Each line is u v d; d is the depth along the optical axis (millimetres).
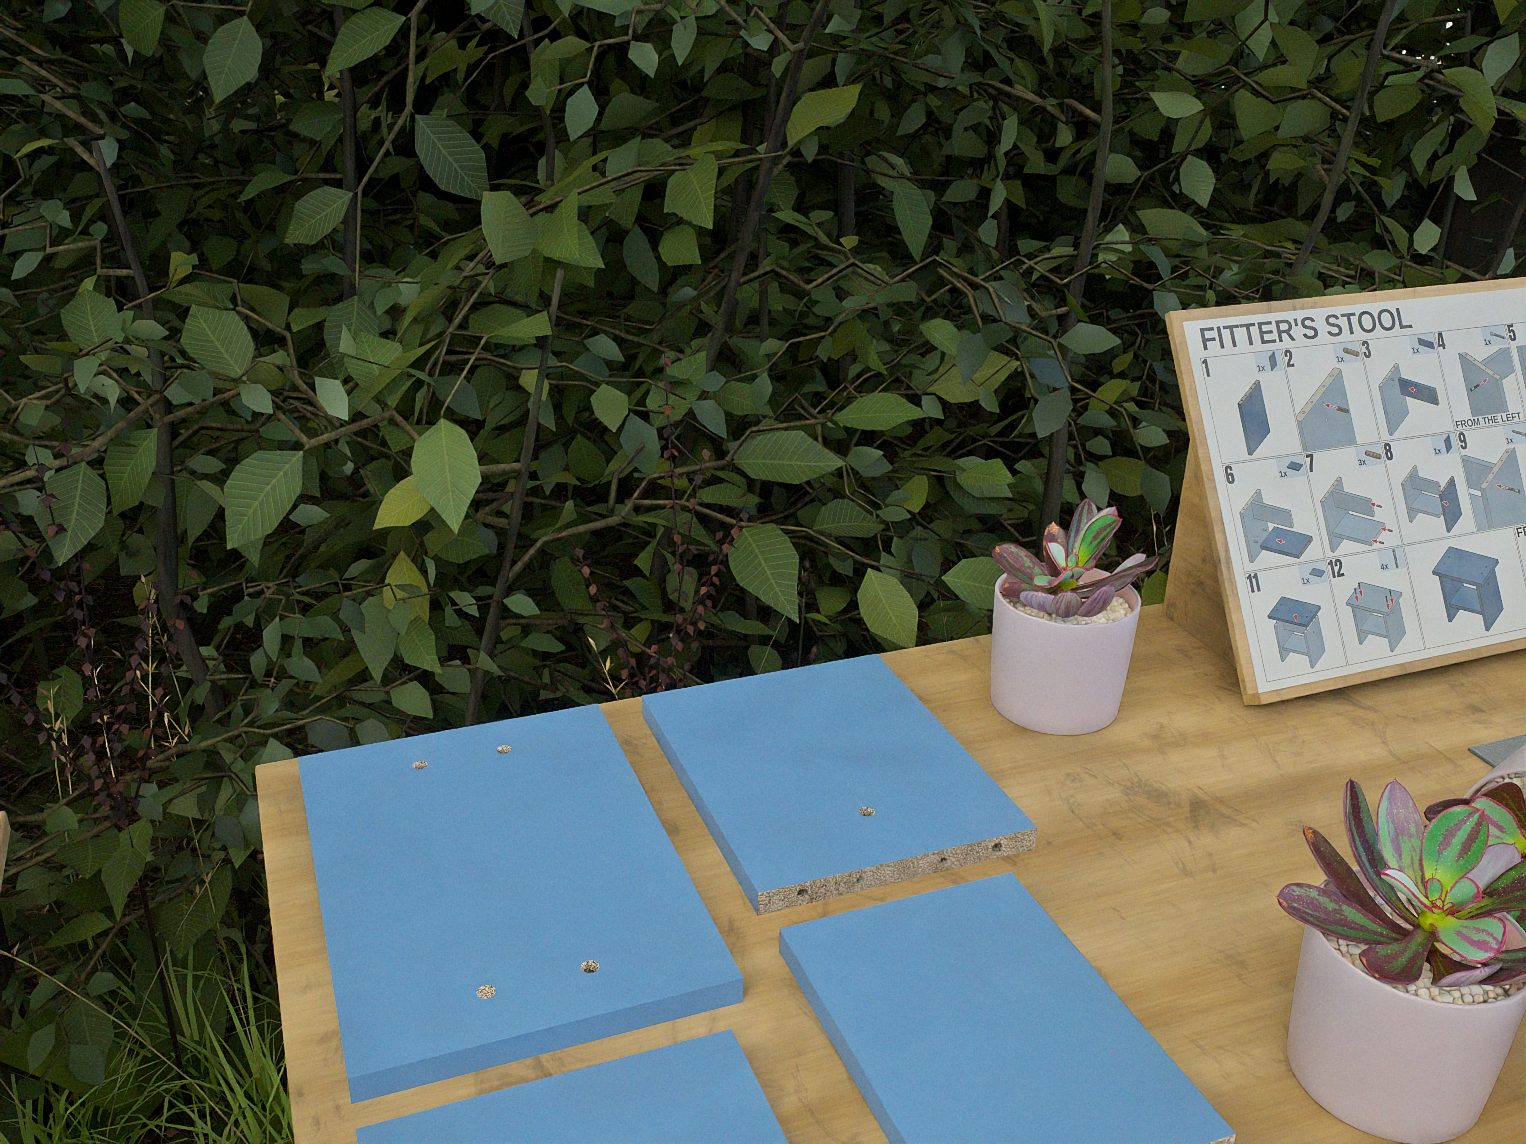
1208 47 1647
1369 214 3246
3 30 1472
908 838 924
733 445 1606
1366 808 766
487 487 1605
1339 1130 733
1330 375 1159
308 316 1425
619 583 2164
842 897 896
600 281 2088
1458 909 705
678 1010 795
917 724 1051
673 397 1612
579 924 842
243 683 2140
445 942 825
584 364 1612
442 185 1388
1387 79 1773
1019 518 2404
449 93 2135
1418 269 1779
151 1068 1623
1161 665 1175
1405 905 768
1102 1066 746
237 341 1312
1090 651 1037
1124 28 2219
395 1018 769
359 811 940
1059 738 1070
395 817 935
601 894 867
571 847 909
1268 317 1147
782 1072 762
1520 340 1230
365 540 1799
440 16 6510
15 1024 1415
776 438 1500
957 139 1744
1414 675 1167
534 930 836
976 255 2192
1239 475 1118
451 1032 760
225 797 1518
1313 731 1086
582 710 1061
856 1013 778
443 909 852
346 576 1500
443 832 921
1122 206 2425
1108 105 1465
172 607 1567
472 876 881
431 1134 698
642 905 858
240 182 2540
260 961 1603
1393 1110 716
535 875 883
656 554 1867
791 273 1670
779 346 1625
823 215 1750
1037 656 1047
